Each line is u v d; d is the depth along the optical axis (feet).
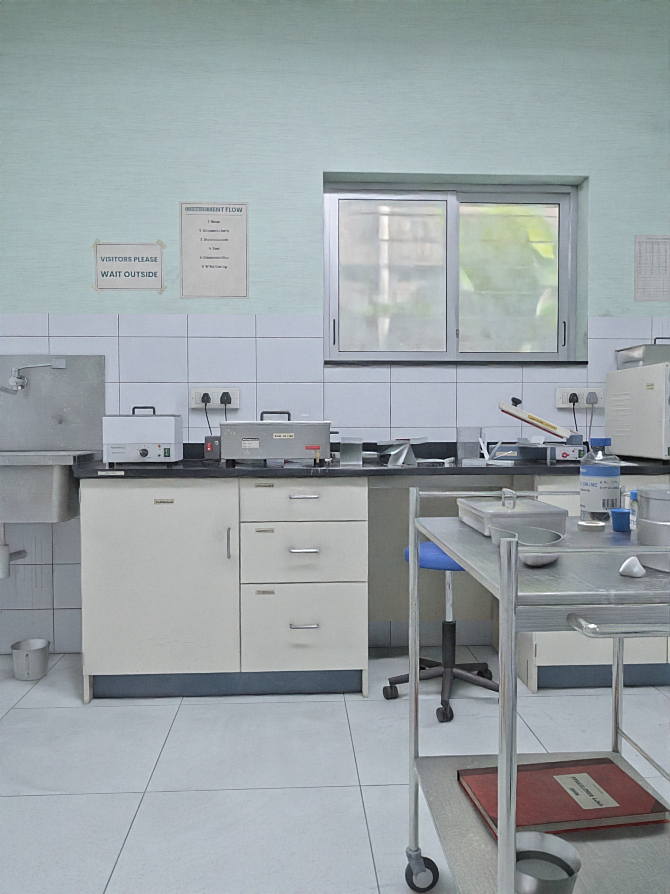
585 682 8.838
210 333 10.127
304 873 5.213
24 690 8.782
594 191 10.349
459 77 10.183
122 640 8.283
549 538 3.590
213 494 8.276
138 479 8.223
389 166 10.177
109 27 9.899
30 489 8.738
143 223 10.024
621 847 3.906
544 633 8.550
